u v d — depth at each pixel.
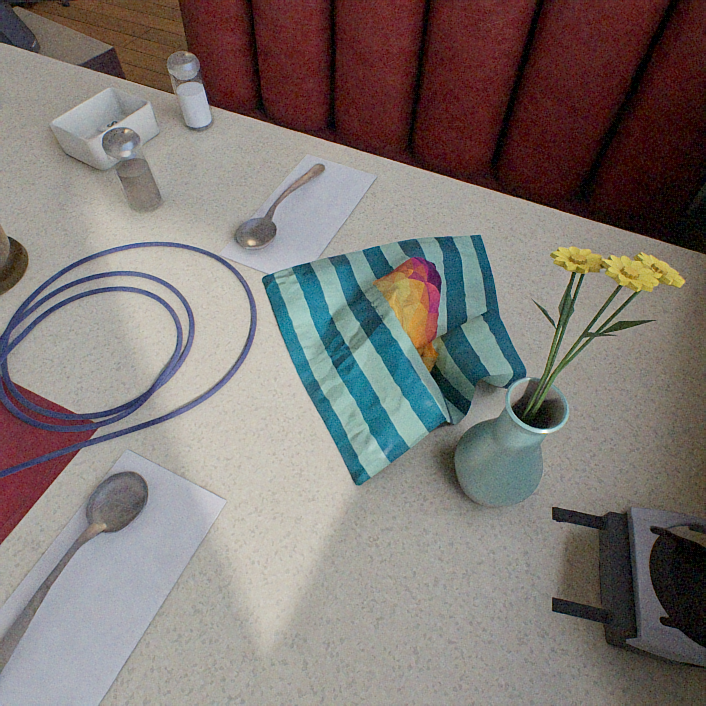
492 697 0.322
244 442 0.418
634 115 0.866
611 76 0.826
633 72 0.831
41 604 0.347
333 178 0.609
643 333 0.485
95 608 0.346
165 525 0.378
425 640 0.339
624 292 0.514
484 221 0.571
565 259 0.247
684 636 0.293
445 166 1.057
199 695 0.321
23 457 0.408
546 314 0.264
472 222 0.570
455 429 0.426
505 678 0.327
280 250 0.540
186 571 0.362
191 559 0.366
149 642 0.337
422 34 0.951
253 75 1.160
